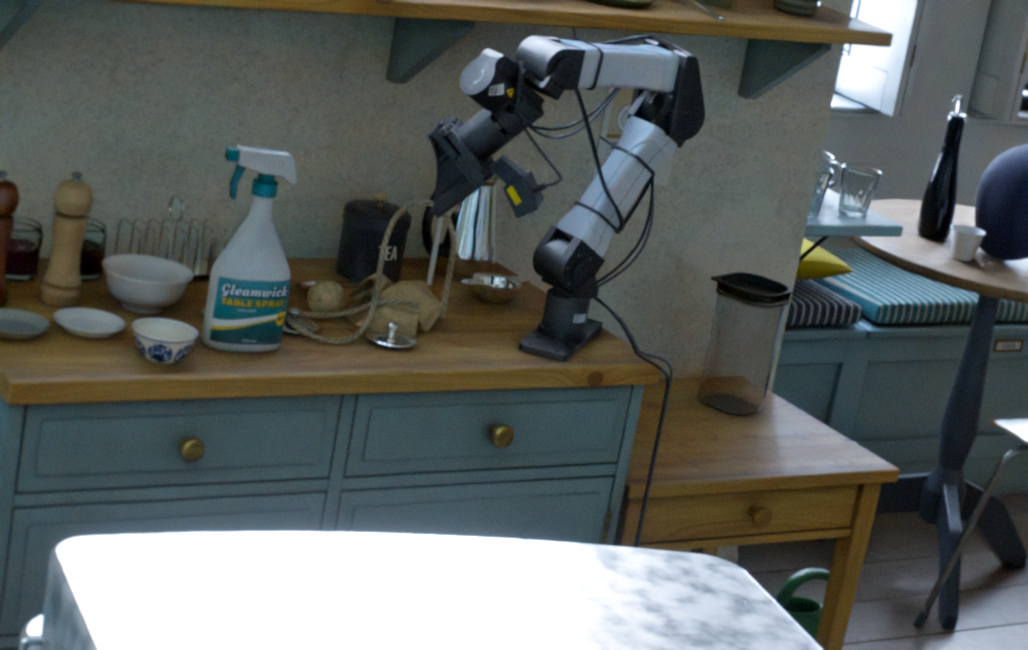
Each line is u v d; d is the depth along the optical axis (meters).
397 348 3.546
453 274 3.918
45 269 3.591
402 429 3.512
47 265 3.610
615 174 3.685
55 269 3.437
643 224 4.262
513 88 3.487
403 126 3.943
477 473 3.612
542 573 2.590
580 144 4.139
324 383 3.399
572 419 3.671
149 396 3.257
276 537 2.548
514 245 4.130
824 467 4.038
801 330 5.597
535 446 3.649
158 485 3.337
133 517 3.321
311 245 3.919
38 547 3.253
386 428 3.496
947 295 5.870
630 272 4.279
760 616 2.588
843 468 4.050
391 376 3.455
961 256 5.183
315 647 2.322
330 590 2.450
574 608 2.520
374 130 3.917
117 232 3.649
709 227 4.342
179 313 3.518
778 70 4.194
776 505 4.007
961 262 5.175
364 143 3.914
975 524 5.567
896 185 6.274
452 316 3.741
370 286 3.628
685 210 4.302
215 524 3.392
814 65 4.357
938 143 6.308
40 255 3.670
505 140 3.534
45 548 3.259
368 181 3.940
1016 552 5.671
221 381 3.310
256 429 3.381
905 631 5.227
